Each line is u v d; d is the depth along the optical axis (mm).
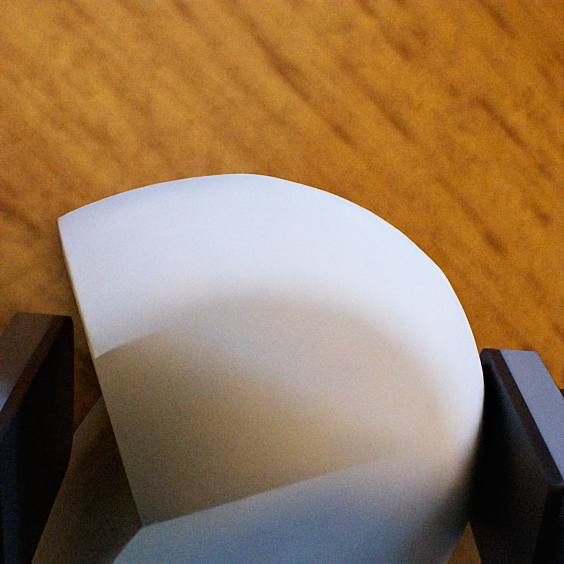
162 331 99
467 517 119
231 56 141
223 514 106
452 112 150
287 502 108
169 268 99
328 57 144
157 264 100
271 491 107
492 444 118
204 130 142
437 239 153
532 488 100
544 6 151
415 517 113
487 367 125
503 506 111
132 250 101
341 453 108
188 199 107
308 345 104
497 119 152
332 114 146
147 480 103
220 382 102
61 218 114
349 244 107
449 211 152
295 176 146
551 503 95
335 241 106
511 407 111
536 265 157
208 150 142
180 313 99
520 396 113
